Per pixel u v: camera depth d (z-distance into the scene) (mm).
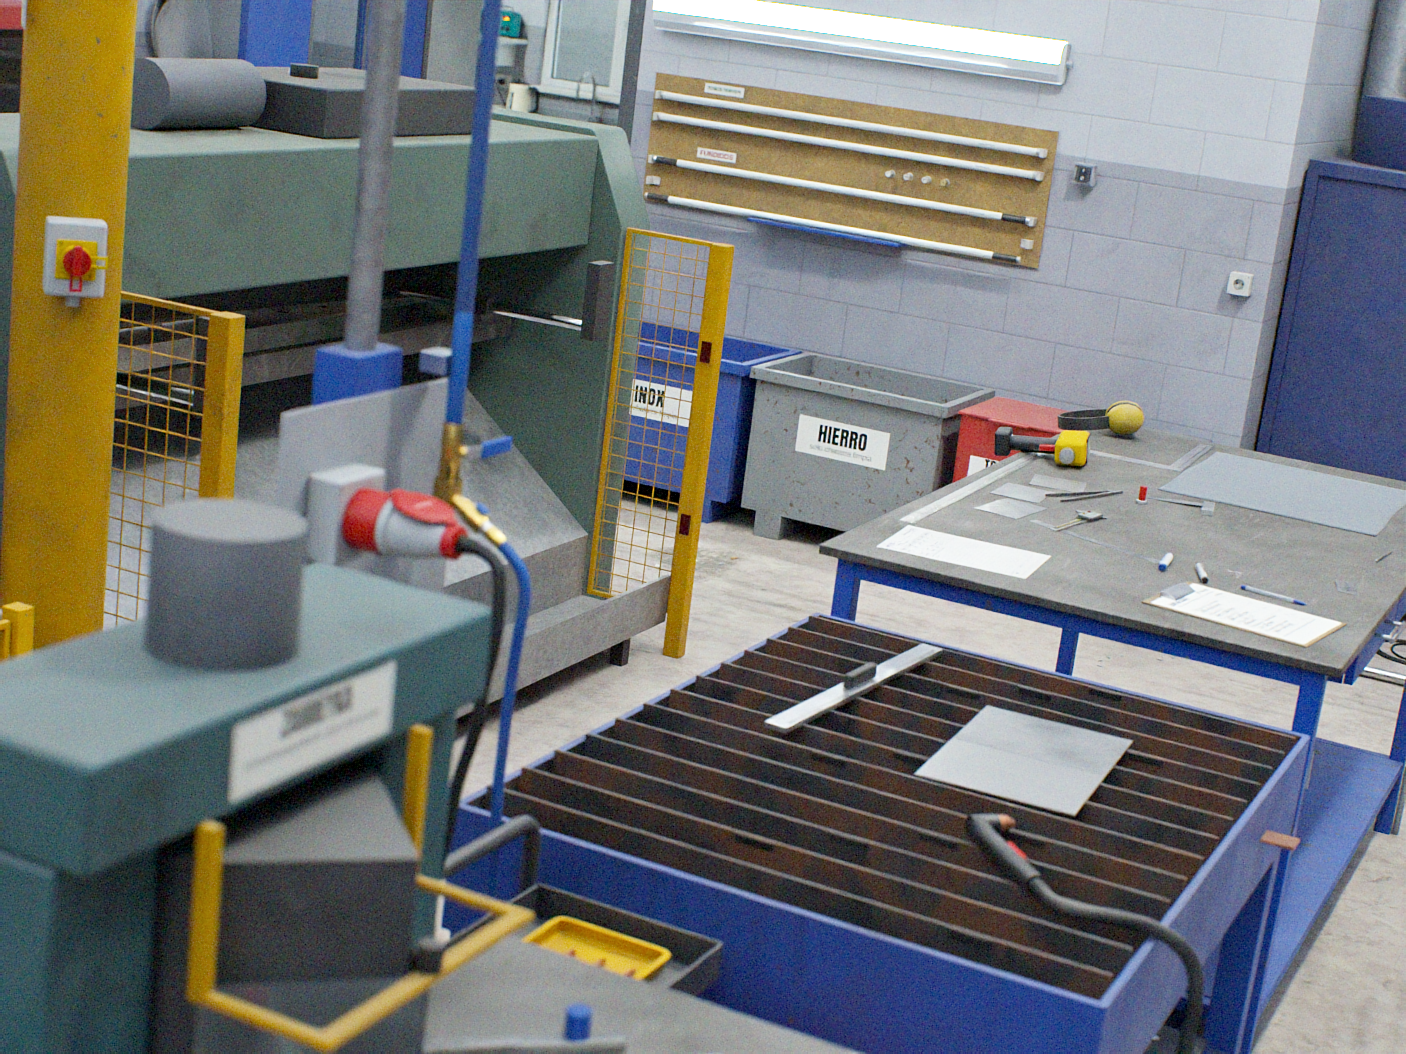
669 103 8211
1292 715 6514
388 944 1945
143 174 4464
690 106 8175
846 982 2805
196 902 1835
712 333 6105
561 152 5981
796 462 7701
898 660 3847
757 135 8077
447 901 3063
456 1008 2219
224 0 8387
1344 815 5138
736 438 7814
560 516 6363
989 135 7689
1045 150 7582
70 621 4002
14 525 3956
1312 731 3880
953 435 7575
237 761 1856
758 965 2859
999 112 7671
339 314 6122
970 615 7150
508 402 6443
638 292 6357
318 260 5077
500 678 5511
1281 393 7663
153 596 1935
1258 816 3435
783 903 2903
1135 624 3958
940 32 7617
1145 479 5156
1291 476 5385
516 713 5733
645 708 3499
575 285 6275
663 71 8212
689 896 2887
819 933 2810
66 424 3897
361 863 1915
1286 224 7417
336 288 5968
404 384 6270
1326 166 7445
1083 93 7528
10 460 3938
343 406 2583
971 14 7653
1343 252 7485
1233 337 7448
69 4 3708
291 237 4964
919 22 7741
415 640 2084
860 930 2787
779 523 7772
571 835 3033
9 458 3943
